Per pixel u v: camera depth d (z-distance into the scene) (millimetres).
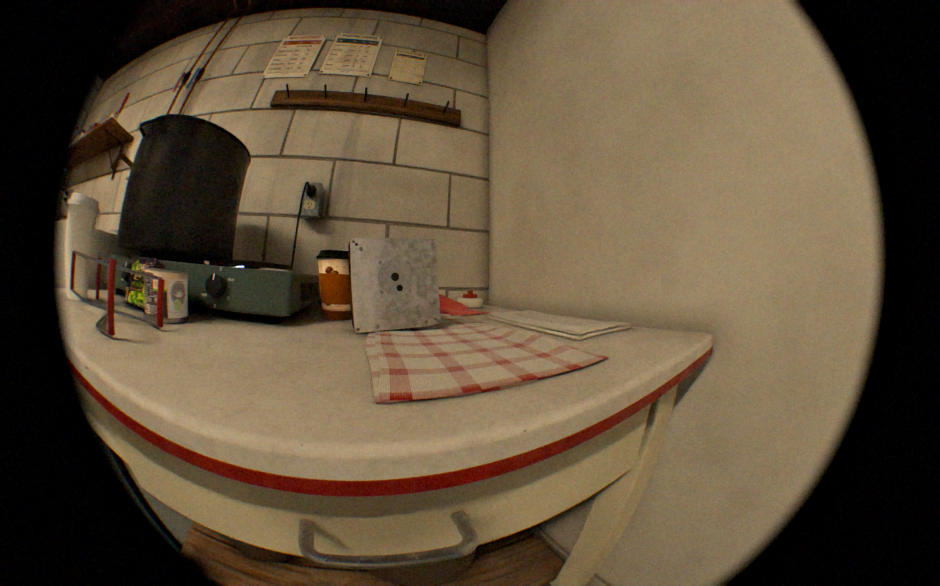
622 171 414
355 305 305
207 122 257
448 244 876
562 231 575
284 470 63
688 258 293
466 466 94
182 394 61
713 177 247
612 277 435
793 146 108
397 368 180
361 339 278
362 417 106
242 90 597
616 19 350
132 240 154
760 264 181
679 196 307
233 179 366
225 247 366
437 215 868
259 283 279
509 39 822
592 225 489
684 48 233
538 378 169
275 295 284
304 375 145
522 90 743
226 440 55
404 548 94
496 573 263
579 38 473
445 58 942
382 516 96
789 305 131
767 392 132
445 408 126
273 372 135
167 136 190
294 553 60
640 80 343
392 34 855
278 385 118
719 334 230
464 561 273
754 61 119
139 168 155
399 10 1036
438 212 871
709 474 161
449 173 904
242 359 140
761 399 138
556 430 114
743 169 197
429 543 101
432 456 89
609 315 433
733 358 201
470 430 103
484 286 912
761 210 177
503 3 853
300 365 162
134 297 128
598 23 402
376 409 117
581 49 475
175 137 205
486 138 974
